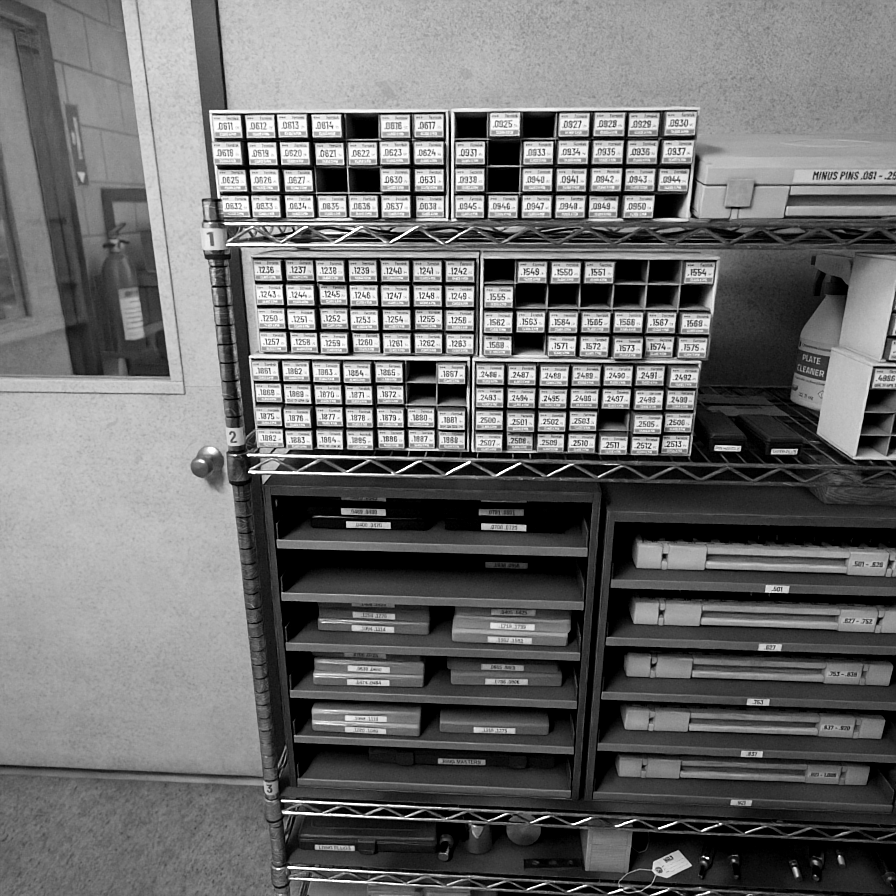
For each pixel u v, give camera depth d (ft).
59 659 6.226
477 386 3.186
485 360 3.154
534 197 2.958
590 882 3.999
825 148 3.093
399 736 3.901
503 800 3.922
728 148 3.131
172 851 5.814
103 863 5.708
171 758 6.512
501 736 3.902
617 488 3.631
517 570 3.846
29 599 6.043
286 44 4.562
